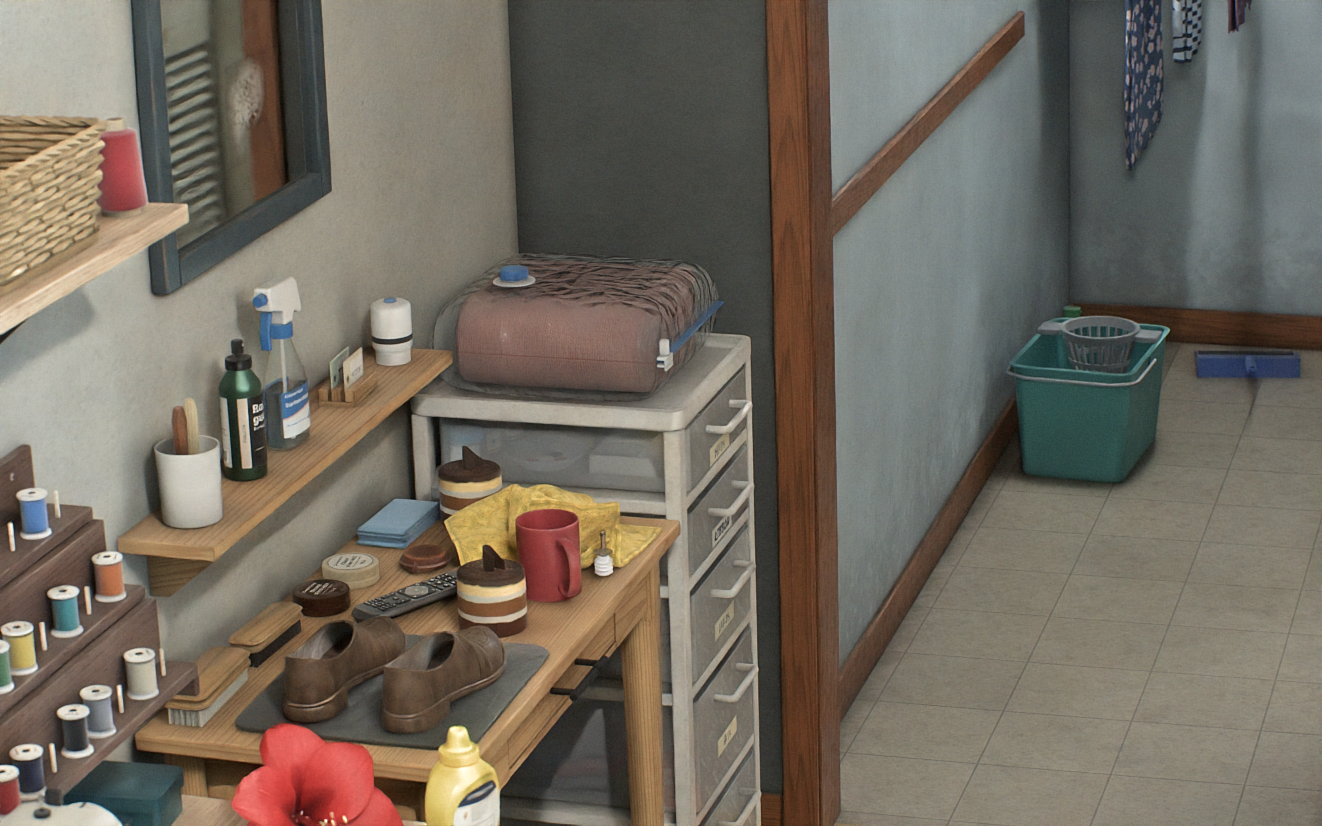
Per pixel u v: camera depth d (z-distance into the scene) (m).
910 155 5.706
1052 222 7.324
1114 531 6.327
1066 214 7.513
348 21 4.132
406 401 4.179
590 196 4.779
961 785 5.193
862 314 5.477
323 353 4.124
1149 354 6.630
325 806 3.299
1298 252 7.420
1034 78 6.994
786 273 4.707
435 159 4.475
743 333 4.773
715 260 4.751
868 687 5.608
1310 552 6.166
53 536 3.239
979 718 5.456
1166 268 7.532
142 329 3.599
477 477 4.208
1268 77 7.312
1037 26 6.999
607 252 4.799
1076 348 6.734
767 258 4.725
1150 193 7.487
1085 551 6.224
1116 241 7.549
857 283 5.426
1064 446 6.614
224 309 3.815
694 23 4.645
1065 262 7.536
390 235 4.327
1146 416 6.736
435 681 3.582
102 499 3.526
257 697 3.685
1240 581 6.031
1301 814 5.020
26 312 2.868
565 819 4.502
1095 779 5.191
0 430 3.282
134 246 3.077
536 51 4.733
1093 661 5.680
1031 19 6.922
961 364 6.359
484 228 4.689
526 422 4.325
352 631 3.824
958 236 6.255
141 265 3.586
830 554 4.920
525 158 4.792
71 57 3.382
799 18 4.579
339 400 4.008
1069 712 5.464
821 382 4.794
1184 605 5.924
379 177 4.274
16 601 3.141
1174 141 7.430
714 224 4.733
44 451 3.382
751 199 4.703
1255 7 7.270
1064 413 6.586
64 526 3.265
